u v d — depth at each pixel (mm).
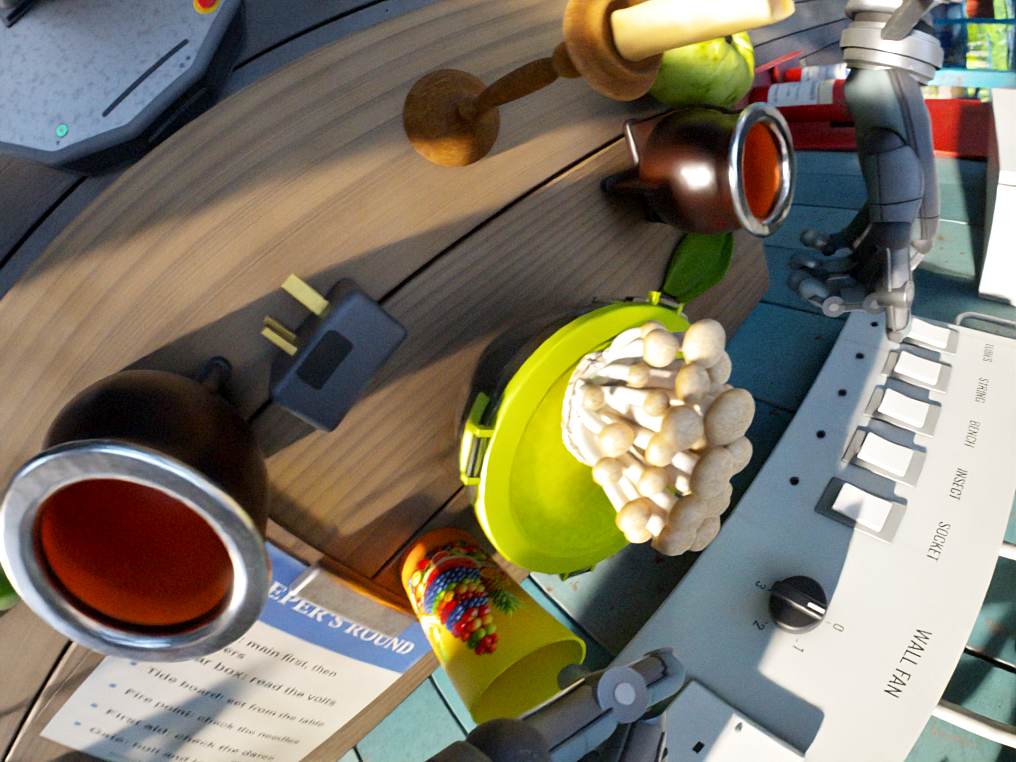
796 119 881
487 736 72
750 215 227
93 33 203
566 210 270
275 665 170
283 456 174
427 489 245
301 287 148
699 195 232
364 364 158
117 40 240
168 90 339
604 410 161
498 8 190
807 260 294
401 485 231
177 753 100
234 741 138
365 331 156
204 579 94
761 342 462
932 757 128
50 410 78
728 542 264
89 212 83
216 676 138
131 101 299
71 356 86
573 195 270
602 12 92
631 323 192
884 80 176
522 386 157
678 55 222
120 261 99
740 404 126
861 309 264
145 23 263
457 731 233
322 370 145
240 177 132
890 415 281
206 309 134
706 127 219
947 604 172
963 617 161
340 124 158
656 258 347
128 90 288
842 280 281
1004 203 291
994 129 370
